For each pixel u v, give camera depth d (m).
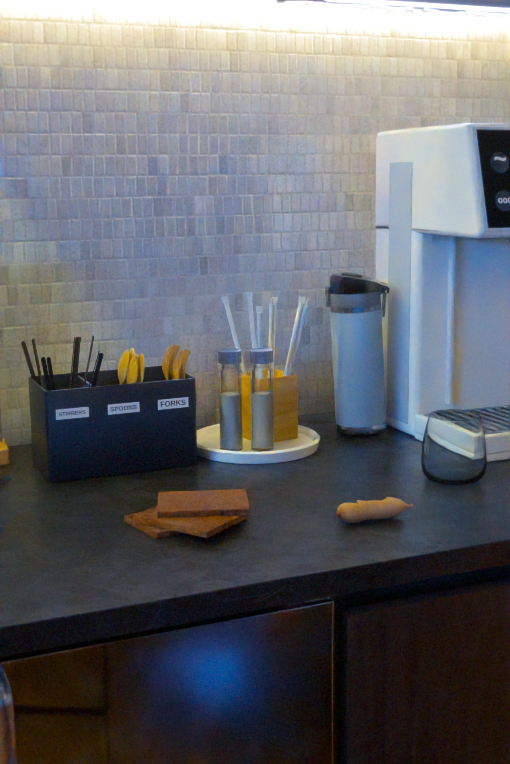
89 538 1.181
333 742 1.166
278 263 1.725
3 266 1.551
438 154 1.482
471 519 1.230
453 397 1.629
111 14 1.549
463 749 1.214
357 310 1.570
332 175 1.735
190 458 1.472
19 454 1.552
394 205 1.604
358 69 1.720
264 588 1.048
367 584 1.096
